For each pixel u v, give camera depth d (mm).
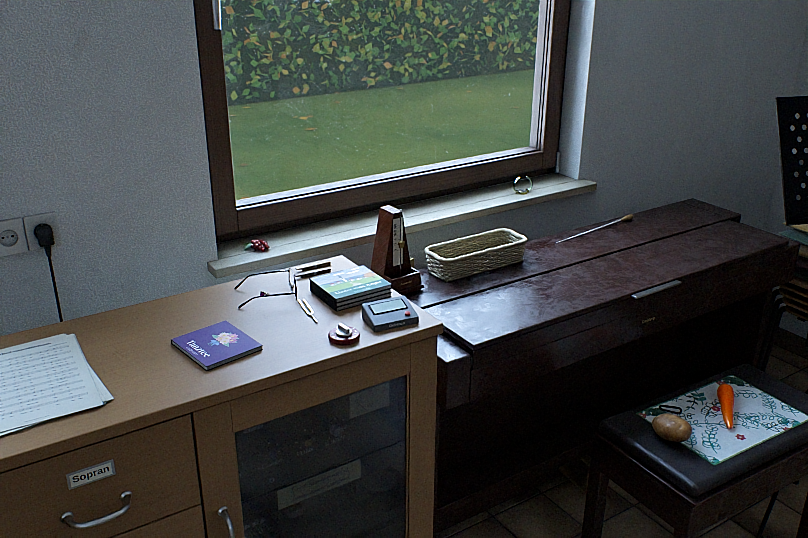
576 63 2572
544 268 2255
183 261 1999
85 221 1833
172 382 1473
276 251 2097
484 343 1873
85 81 1730
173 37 1800
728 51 2882
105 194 1837
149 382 1473
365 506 1897
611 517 2494
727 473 1904
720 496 1912
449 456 2474
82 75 1723
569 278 2201
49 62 1679
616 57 2584
